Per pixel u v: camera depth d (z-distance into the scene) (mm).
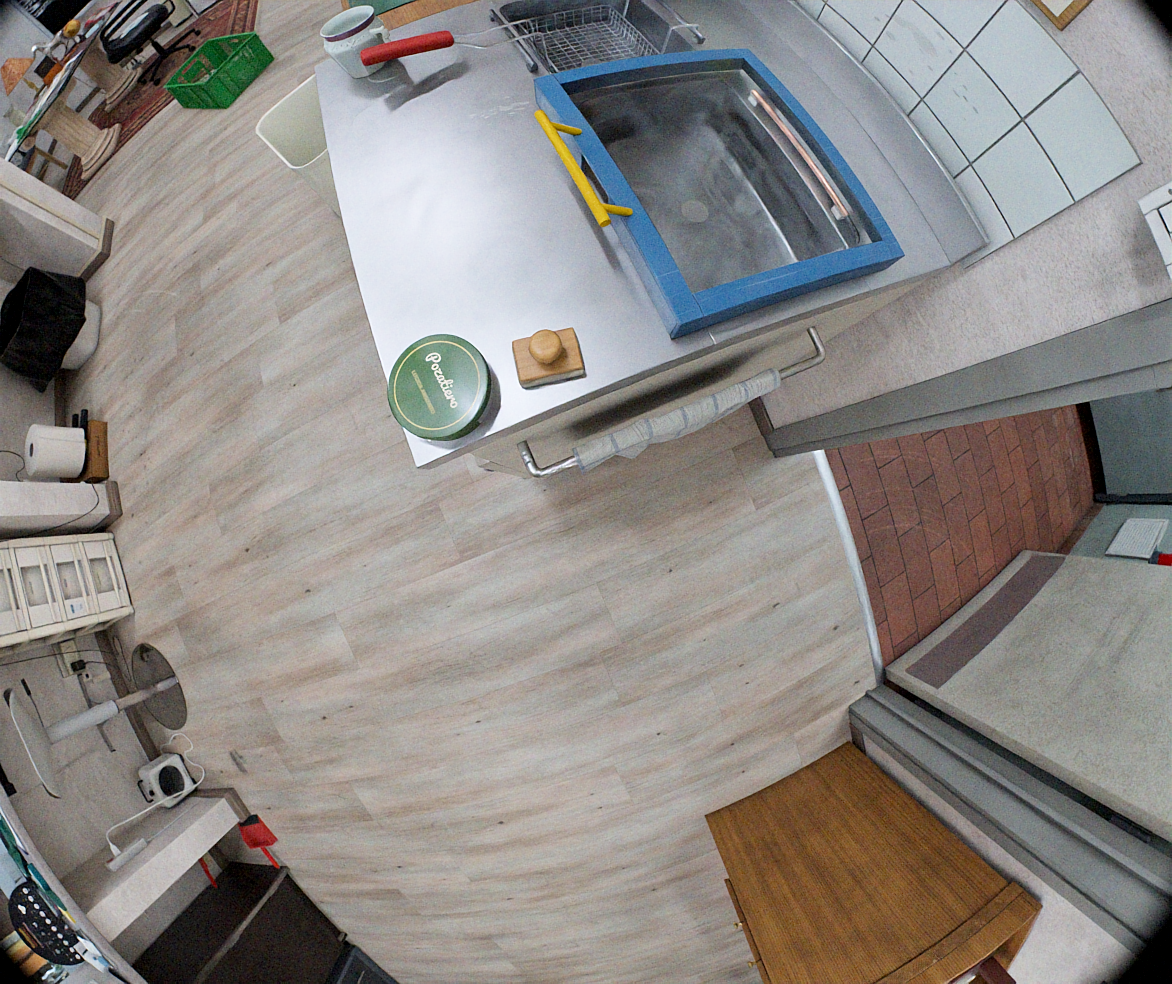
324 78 392
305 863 1168
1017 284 307
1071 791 390
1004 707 678
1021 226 259
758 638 1203
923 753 795
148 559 1216
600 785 1188
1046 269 257
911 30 223
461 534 1217
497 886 1169
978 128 239
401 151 384
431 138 385
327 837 1176
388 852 1175
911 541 1210
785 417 1063
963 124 254
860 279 377
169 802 977
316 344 1239
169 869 651
